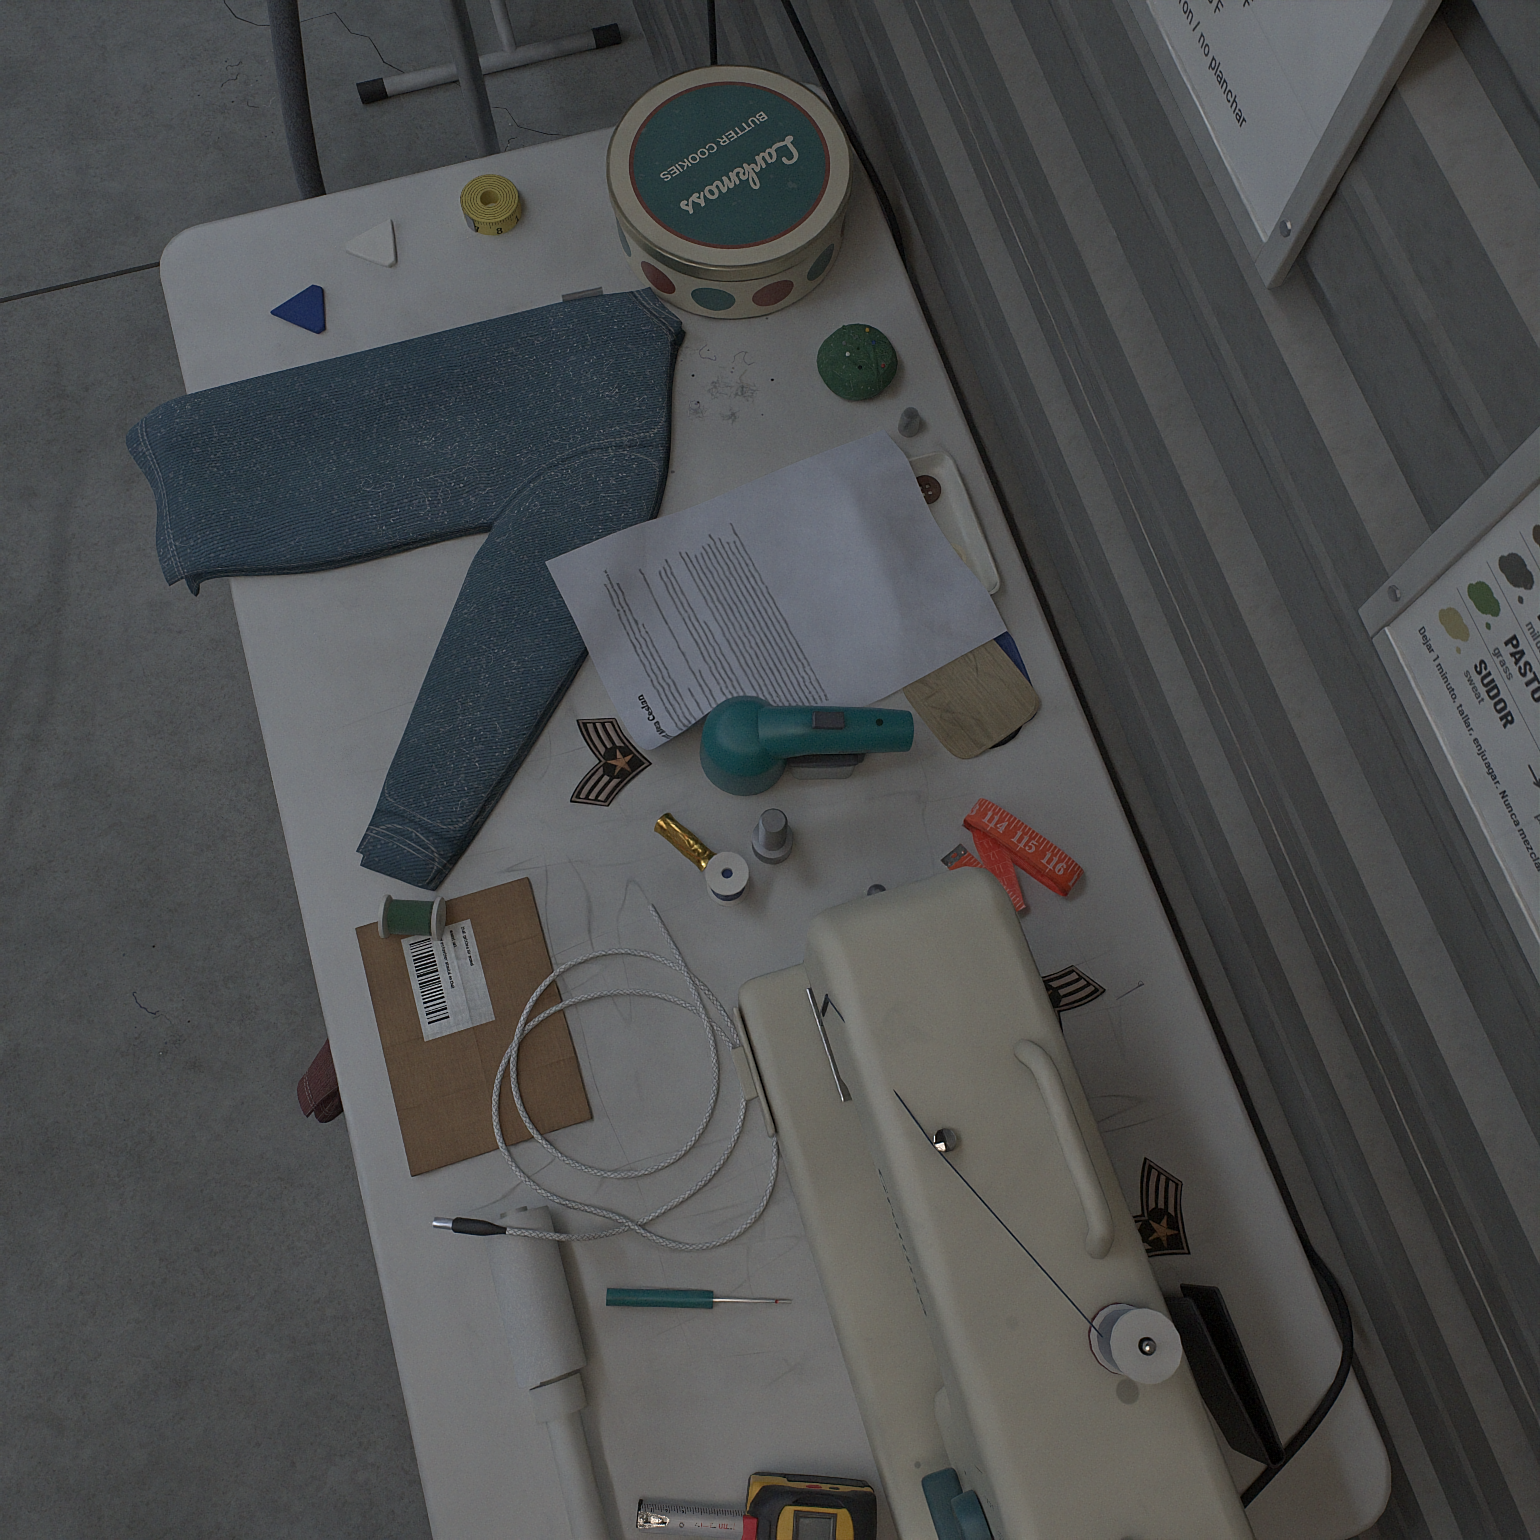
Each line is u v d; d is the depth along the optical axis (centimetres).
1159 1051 101.4
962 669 109.8
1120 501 96.4
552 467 113.3
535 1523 91.7
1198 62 70.7
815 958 77.2
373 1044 100.8
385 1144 98.7
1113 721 113.5
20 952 176.5
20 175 211.9
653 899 104.3
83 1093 171.4
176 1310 164.2
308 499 111.8
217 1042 173.5
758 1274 96.4
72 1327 163.5
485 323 116.6
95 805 182.4
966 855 105.3
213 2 222.3
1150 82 77.1
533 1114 99.1
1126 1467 67.1
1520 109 54.6
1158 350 88.3
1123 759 112.8
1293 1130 99.3
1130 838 106.3
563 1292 92.9
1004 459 120.7
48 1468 159.1
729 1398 94.1
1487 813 65.0
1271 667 82.9
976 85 100.8
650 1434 93.4
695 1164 98.6
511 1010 101.2
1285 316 72.0
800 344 119.1
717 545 113.2
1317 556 73.6
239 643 189.6
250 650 110.0
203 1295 164.7
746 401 117.3
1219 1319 90.0
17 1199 167.7
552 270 121.0
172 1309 164.2
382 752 107.5
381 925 100.2
